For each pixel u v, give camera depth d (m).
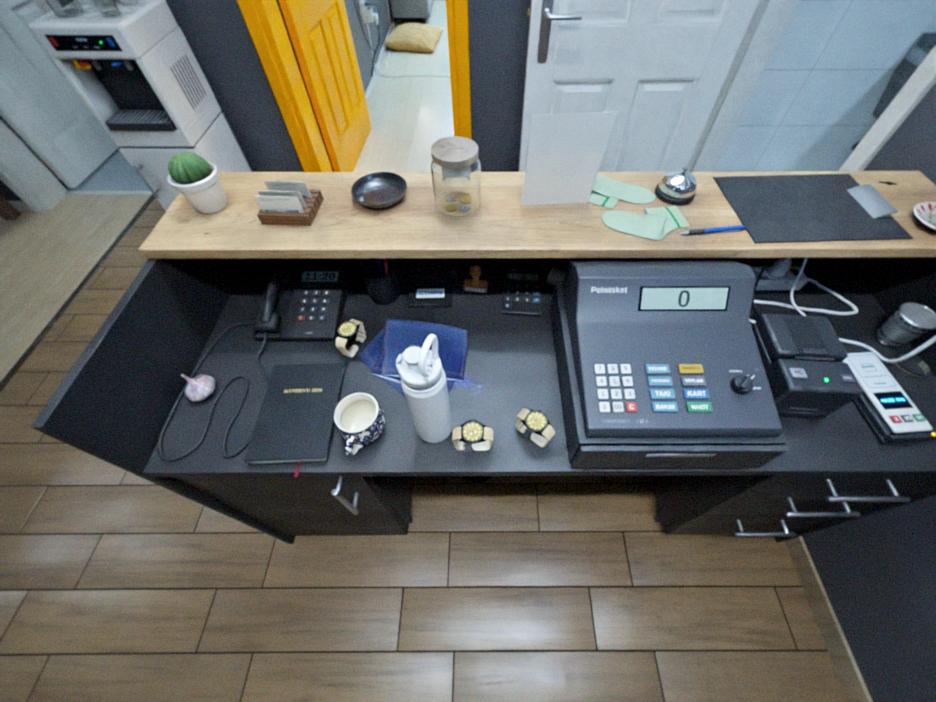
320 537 1.402
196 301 0.922
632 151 1.977
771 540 1.398
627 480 1.517
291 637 1.238
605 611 1.277
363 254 0.803
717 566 1.351
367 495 0.960
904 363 0.923
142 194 2.565
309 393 0.849
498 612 1.276
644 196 0.890
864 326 0.985
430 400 0.663
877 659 1.080
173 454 0.796
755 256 0.811
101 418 0.694
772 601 1.294
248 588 1.315
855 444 0.810
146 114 1.711
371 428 0.763
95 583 1.322
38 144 2.378
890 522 1.043
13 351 1.858
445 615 1.271
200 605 1.286
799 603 1.291
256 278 1.079
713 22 1.566
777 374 0.790
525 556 1.368
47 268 2.174
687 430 0.691
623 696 1.159
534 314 0.996
